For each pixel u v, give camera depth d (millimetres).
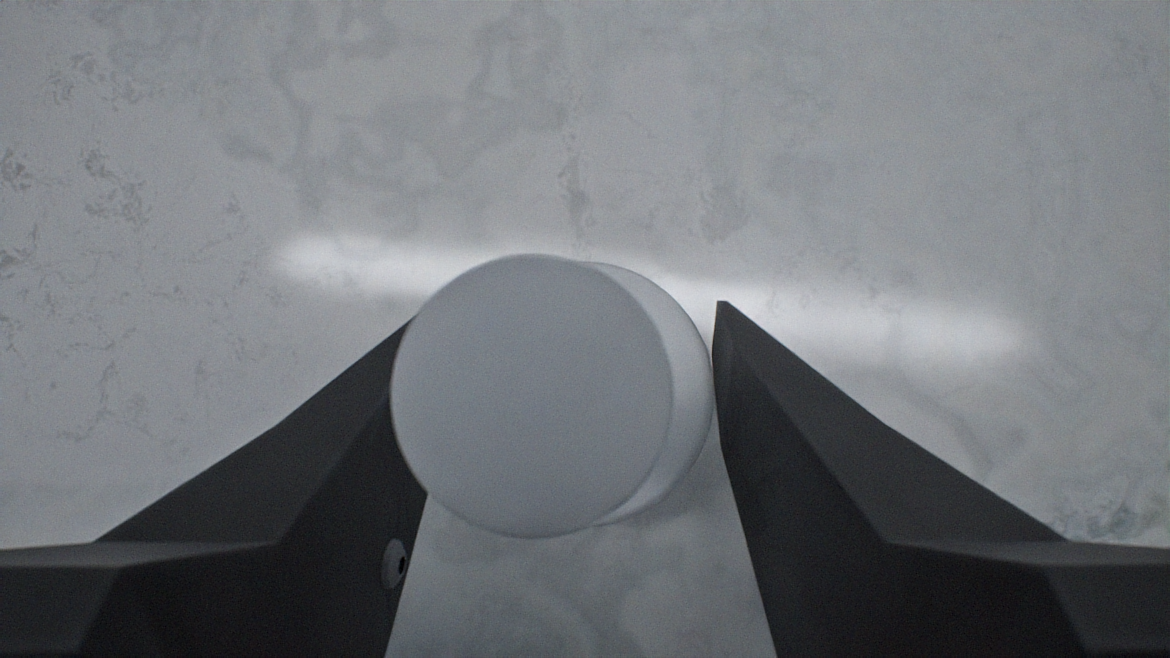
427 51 151
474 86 150
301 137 151
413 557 145
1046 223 144
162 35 154
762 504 105
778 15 148
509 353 54
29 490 149
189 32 153
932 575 65
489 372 54
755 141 147
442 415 55
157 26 154
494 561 144
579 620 143
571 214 148
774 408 97
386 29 152
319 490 81
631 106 148
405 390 56
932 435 142
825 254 145
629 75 149
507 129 149
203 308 150
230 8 153
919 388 143
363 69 151
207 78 153
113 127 153
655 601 143
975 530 75
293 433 90
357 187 150
